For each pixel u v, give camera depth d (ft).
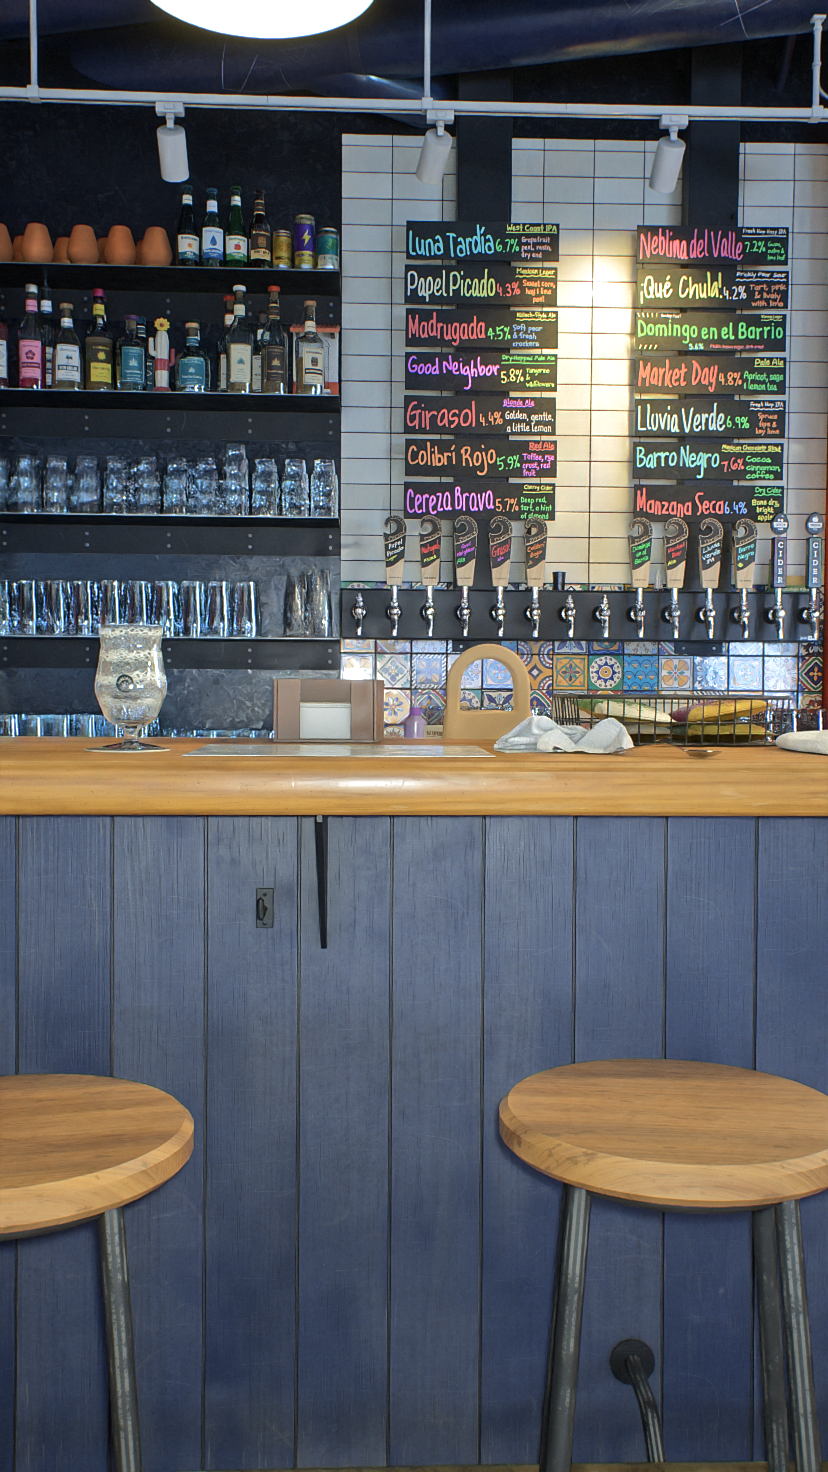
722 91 13.326
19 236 13.065
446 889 5.805
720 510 13.410
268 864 5.767
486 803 4.836
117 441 13.502
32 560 13.504
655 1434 5.449
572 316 13.637
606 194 13.615
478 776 4.831
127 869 5.742
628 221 13.630
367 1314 5.850
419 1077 5.826
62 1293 5.789
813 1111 4.130
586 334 13.650
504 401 13.278
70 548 13.498
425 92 11.626
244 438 13.538
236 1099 5.794
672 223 13.651
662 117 11.691
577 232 13.612
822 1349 5.943
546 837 5.816
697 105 13.320
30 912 5.730
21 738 6.426
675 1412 5.923
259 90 13.249
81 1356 5.801
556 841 5.819
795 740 5.634
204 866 5.759
